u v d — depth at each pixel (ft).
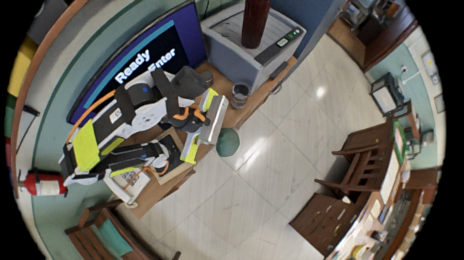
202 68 2.275
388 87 3.582
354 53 5.495
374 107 4.778
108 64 0.809
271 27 1.723
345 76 5.073
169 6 1.302
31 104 0.396
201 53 1.632
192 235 3.872
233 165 4.358
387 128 2.241
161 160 1.568
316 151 4.403
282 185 4.205
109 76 0.890
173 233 3.870
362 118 4.645
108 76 0.881
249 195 4.164
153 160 1.419
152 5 1.115
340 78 5.033
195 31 1.273
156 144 1.505
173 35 1.118
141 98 0.622
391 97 3.560
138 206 1.826
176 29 1.086
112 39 1.074
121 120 0.615
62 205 1.423
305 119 4.633
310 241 2.378
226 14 1.666
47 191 0.707
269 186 4.209
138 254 2.420
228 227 3.945
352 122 4.607
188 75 0.722
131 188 1.791
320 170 4.264
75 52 0.739
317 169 4.275
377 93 4.421
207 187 4.223
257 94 2.174
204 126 0.844
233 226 3.951
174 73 1.550
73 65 0.814
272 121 4.625
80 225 1.866
